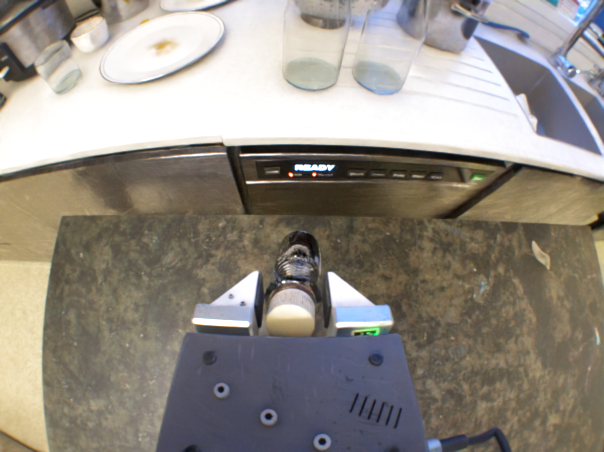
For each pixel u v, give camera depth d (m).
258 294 0.140
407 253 0.493
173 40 0.425
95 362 0.374
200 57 0.385
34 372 0.890
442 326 0.448
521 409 0.387
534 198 0.602
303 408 0.087
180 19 0.448
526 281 0.491
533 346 0.438
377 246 0.493
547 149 0.418
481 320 0.455
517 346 0.438
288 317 0.136
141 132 0.347
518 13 0.582
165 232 0.472
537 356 0.430
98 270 0.434
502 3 0.567
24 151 0.326
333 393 0.092
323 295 0.157
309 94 0.390
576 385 0.400
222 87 0.386
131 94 0.375
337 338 0.112
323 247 0.485
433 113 0.402
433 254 0.496
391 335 0.113
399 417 0.082
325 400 0.089
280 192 0.585
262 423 0.081
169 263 0.453
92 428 0.326
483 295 0.474
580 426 0.355
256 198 0.605
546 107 0.657
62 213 0.541
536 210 0.692
